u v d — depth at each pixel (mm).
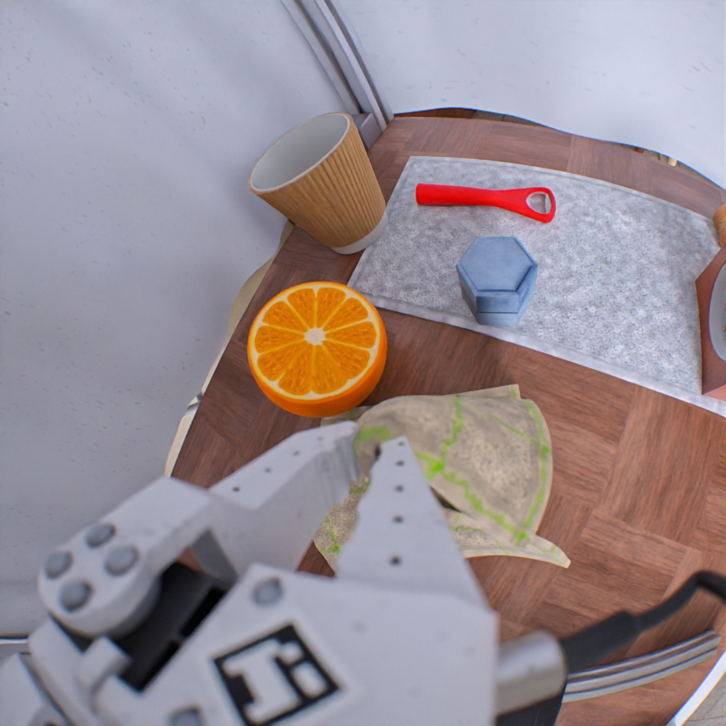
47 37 60
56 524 209
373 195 255
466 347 238
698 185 175
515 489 91
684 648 82
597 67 159
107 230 205
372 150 354
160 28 132
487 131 296
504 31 184
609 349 189
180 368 306
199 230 281
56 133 125
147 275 249
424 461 87
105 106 141
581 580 153
